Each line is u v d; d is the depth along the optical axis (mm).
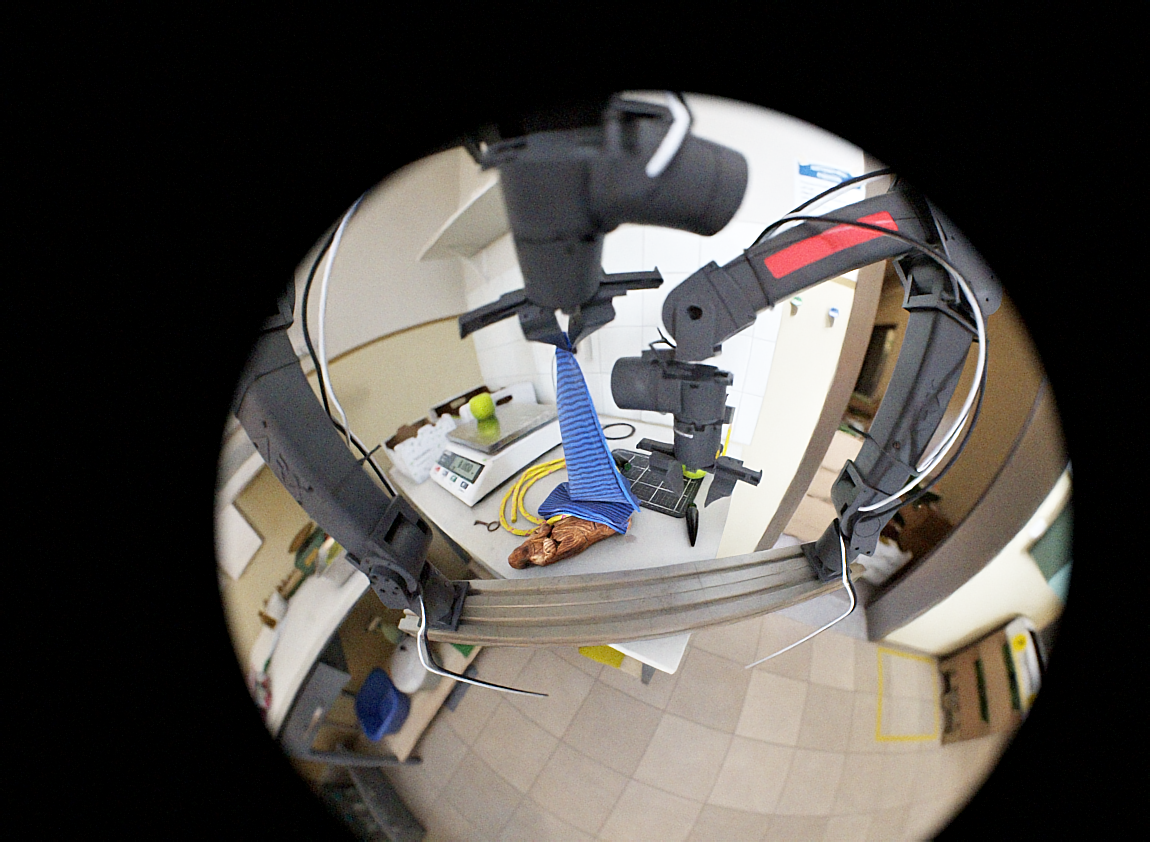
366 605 547
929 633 603
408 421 606
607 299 133
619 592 253
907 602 686
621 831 386
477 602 229
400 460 447
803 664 869
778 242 73
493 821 320
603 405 731
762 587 255
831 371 372
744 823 376
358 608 505
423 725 468
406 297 333
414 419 628
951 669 473
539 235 51
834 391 395
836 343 323
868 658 809
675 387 186
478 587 244
